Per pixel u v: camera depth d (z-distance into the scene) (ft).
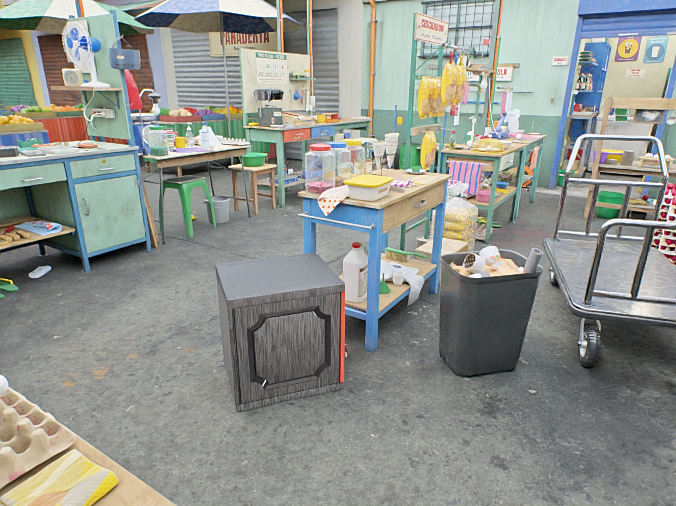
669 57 21.557
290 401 6.157
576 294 7.182
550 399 6.249
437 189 8.329
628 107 13.383
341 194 6.976
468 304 6.214
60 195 10.070
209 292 9.384
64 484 2.322
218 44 26.837
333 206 6.715
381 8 21.331
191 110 22.584
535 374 6.794
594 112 21.981
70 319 8.249
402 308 8.787
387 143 8.833
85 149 10.122
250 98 15.643
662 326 6.479
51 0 20.211
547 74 18.472
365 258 7.383
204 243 12.303
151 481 4.891
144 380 6.564
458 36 19.809
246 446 5.380
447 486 4.866
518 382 6.604
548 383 6.589
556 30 17.875
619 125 21.891
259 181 16.664
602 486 4.886
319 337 5.997
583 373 6.829
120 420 5.776
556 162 18.969
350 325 8.139
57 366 6.870
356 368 6.895
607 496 4.766
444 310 6.793
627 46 22.277
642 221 6.284
